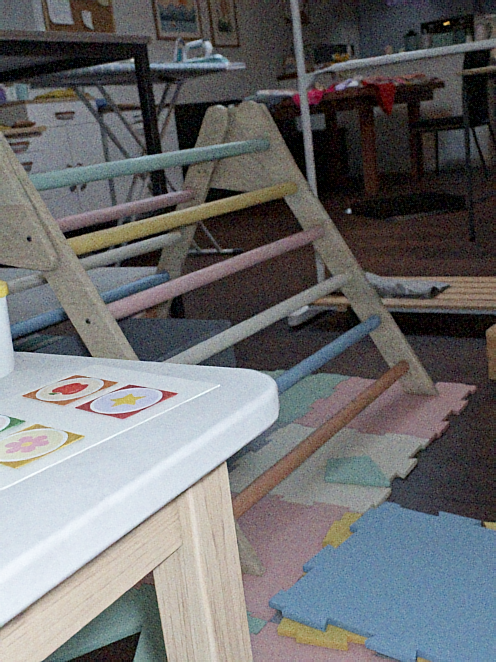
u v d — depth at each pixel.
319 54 7.834
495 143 6.326
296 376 1.415
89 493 0.330
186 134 6.347
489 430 1.521
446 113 7.069
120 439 0.385
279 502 1.316
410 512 1.192
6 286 0.518
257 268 3.486
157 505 0.348
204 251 4.010
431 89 6.453
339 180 6.888
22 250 1.161
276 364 2.091
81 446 0.381
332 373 1.964
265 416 0.422
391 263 3.234
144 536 0.411
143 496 0.339
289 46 8.005
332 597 1.007
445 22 8.802
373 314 1.730
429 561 1.059
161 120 5.898
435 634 0.913
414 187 5.996
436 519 1.163
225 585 0.459
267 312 1.449
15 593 0.282
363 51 9.382
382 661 0.910
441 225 4.046
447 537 1.112
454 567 1.039
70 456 0.371
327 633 0.954
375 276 2.537
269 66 7.697
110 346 1.141
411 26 9.010
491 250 3.249
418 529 1.142
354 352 2.112
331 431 1.411
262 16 7.559
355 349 2.137
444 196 4.815
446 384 1.764
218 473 0.449
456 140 7.087
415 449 1.454
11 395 0.476
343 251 1.727
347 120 7.579
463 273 2.891
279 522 1.251
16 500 0.332
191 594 0.448
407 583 1.017
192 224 1.922
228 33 7.074
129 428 0.398
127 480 0.338
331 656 0.928
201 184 1.876
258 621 1.010
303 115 2.424
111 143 5.292
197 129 6.465
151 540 0.416
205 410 0.411
